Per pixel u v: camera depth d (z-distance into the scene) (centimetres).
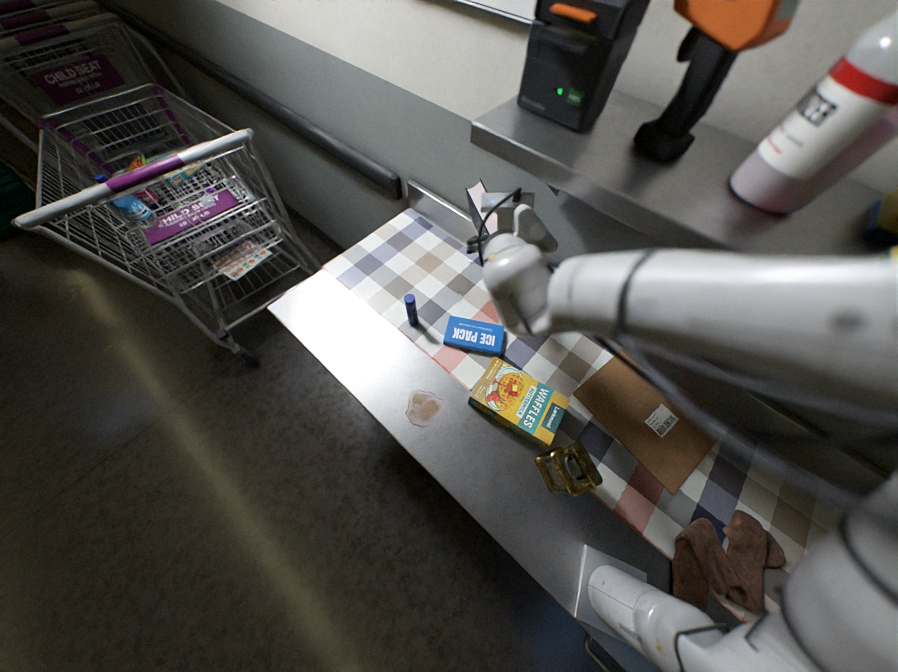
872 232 29.7
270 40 94.4
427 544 128.9
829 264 11.6
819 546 18.9
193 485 137.9
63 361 165.9
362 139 97.1
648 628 37.5
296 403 157.1
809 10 29.7
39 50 177.7
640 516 59.3
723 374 15.1
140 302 185.5
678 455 64.5
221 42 116.8
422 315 80.9
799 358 12.6
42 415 151.6
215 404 156.1
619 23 28.7
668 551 56.6
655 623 36.7
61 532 128.2
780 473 11.2
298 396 158.9
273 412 154.7
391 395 70.3
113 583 120.4
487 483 61.7
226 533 129.4
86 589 119.2
